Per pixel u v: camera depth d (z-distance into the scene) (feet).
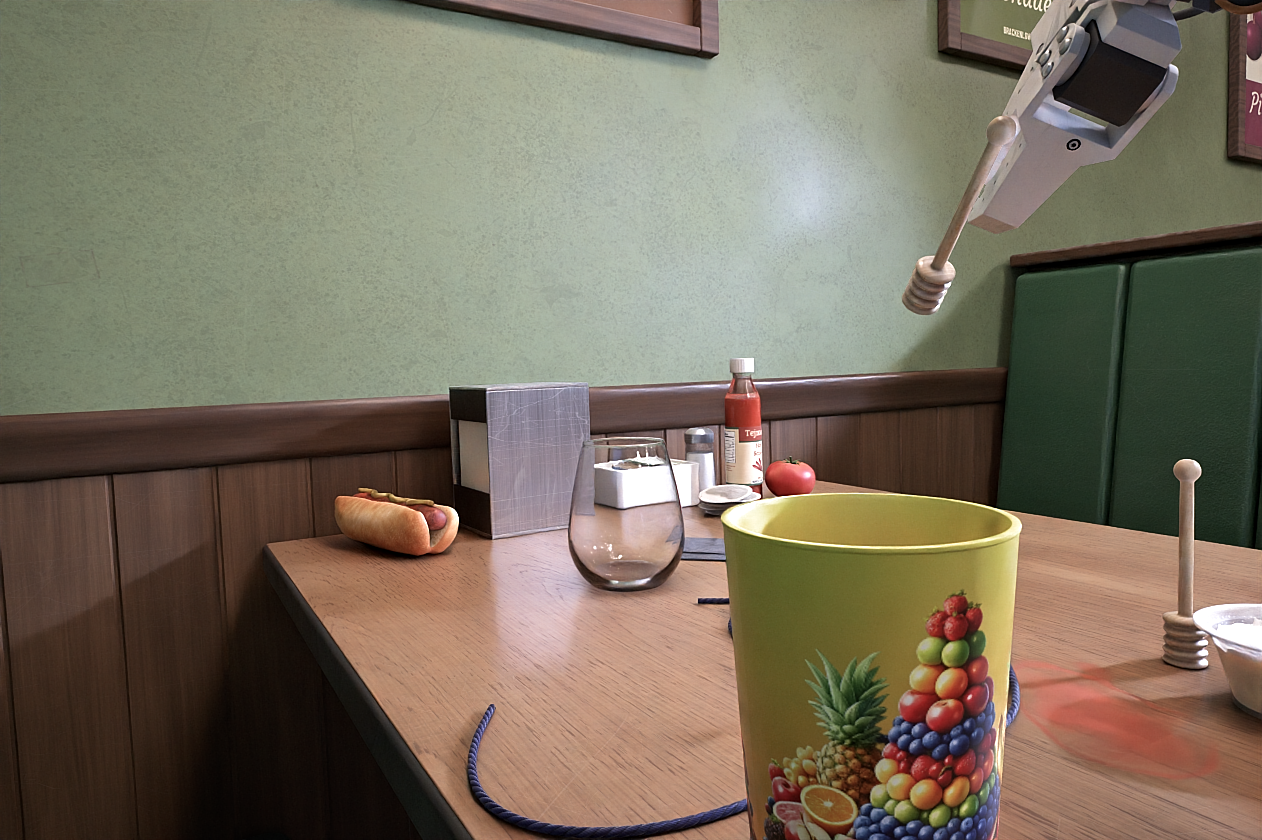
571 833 0.974
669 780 1.105
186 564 2.665
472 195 3.107
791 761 0.699
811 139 3.931
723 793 1.068
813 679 0.674
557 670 1.512
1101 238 5.151
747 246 3.767
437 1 2.956
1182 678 1.388
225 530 2.718
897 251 4.254
